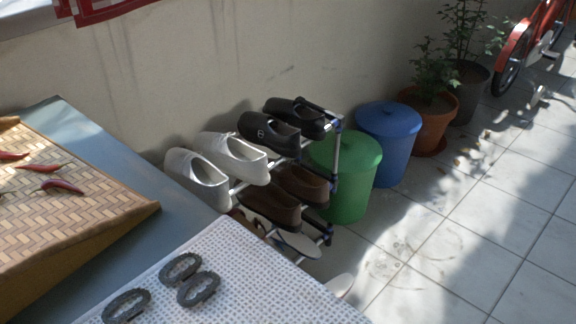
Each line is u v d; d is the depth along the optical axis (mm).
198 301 484
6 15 744
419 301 1478
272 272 523
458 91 2114
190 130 1236
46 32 849
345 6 1532
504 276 1555
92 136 736
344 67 1694
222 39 1183
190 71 1148
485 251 1640
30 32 781
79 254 521
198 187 1015
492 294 1499
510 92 2518
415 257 1618
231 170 1117
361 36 1690
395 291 1507
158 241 563
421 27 2040
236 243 556
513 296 1493
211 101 1249
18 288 470
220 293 501
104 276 522
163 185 644
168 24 1041
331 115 1331
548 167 2010
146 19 993
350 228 1726
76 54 910
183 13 1058
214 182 1079
